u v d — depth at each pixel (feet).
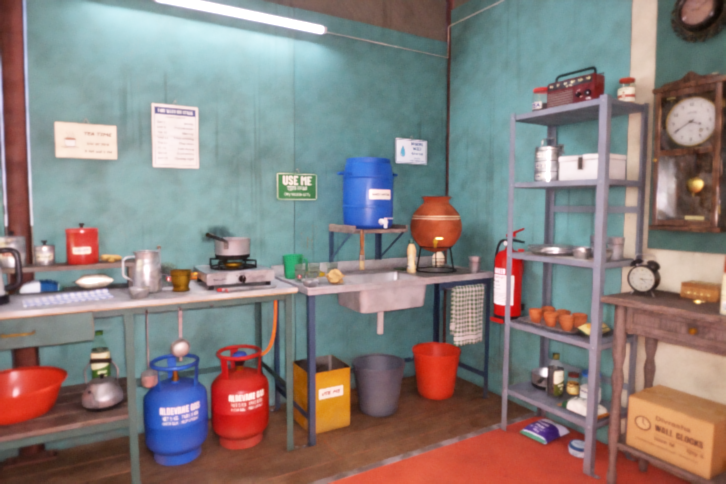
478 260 8.877
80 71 6.829
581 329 6.762
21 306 5.483
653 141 6.515
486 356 9.037
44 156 6.681
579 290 7.656
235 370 7.337
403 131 9.763
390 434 7.660
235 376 7.191
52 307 5.451
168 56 7.417
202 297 6.250
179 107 7.502
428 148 10.116
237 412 6.991
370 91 9.306
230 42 7.885
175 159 7.524
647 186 6.653
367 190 8.241
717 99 5.486
